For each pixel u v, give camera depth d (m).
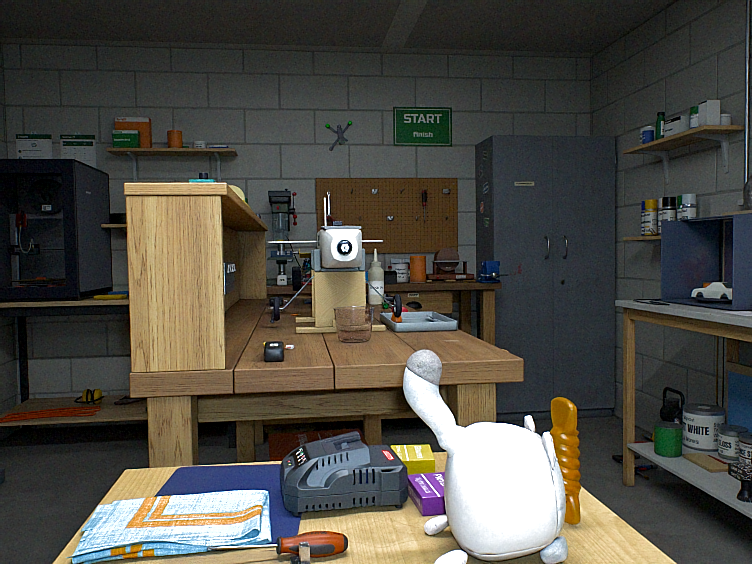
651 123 3.788
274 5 3.487
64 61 4.096
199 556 0.705
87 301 3.530
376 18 3.704
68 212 3.499
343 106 4.332
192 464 1.091
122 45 4.109
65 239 3.503
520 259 4.122
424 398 0.685
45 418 3.624
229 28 3.831
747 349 3.023
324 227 1.416
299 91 4.291
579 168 4.144
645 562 0.683
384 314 1.780
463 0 3.457
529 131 4.503
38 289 3.497
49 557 2.383
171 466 1.085
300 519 0.802
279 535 0.755
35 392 4.166
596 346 4.214
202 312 1.053
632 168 4.010
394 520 0.799
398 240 4.398
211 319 1.055
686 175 3.459
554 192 4.127
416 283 3.863
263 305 2.379
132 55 4.146
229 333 1.549
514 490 0.638
